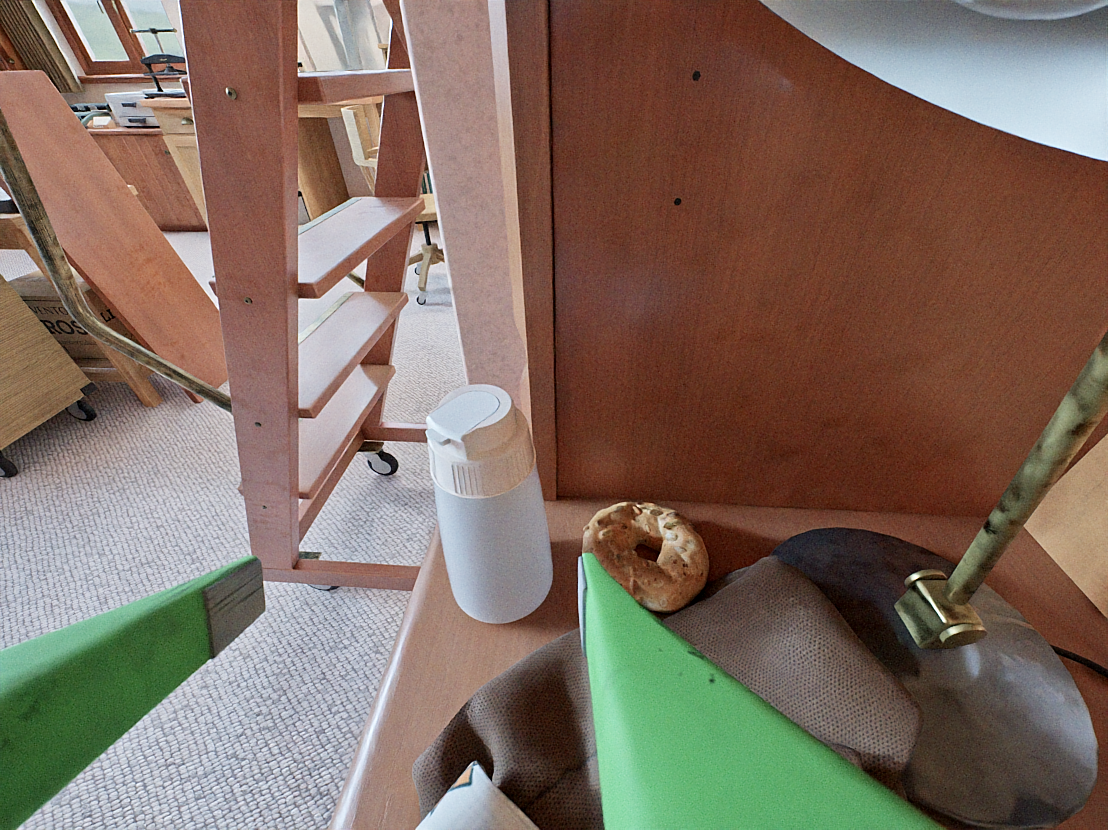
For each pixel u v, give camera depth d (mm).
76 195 1449
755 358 275
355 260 671
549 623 289
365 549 1237
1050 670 246
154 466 1509
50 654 81
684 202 222
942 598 233
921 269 234
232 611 117
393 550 1233
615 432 323
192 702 946
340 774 846
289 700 946
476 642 280
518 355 336
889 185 210
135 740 894
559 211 230
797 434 311
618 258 243
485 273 297
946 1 128
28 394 1467
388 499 1378
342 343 878
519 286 255
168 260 1719
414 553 1225
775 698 237
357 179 3765
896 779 198
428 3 213
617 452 336
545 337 271
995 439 300
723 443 321
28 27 3195
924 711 227
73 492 1422
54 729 77
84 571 1197
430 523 1304
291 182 480
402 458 1521
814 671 232
